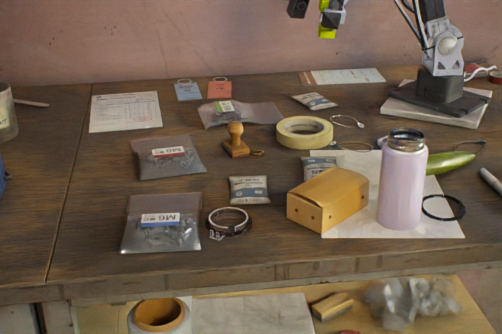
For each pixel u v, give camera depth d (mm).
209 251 939
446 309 1779
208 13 1549
